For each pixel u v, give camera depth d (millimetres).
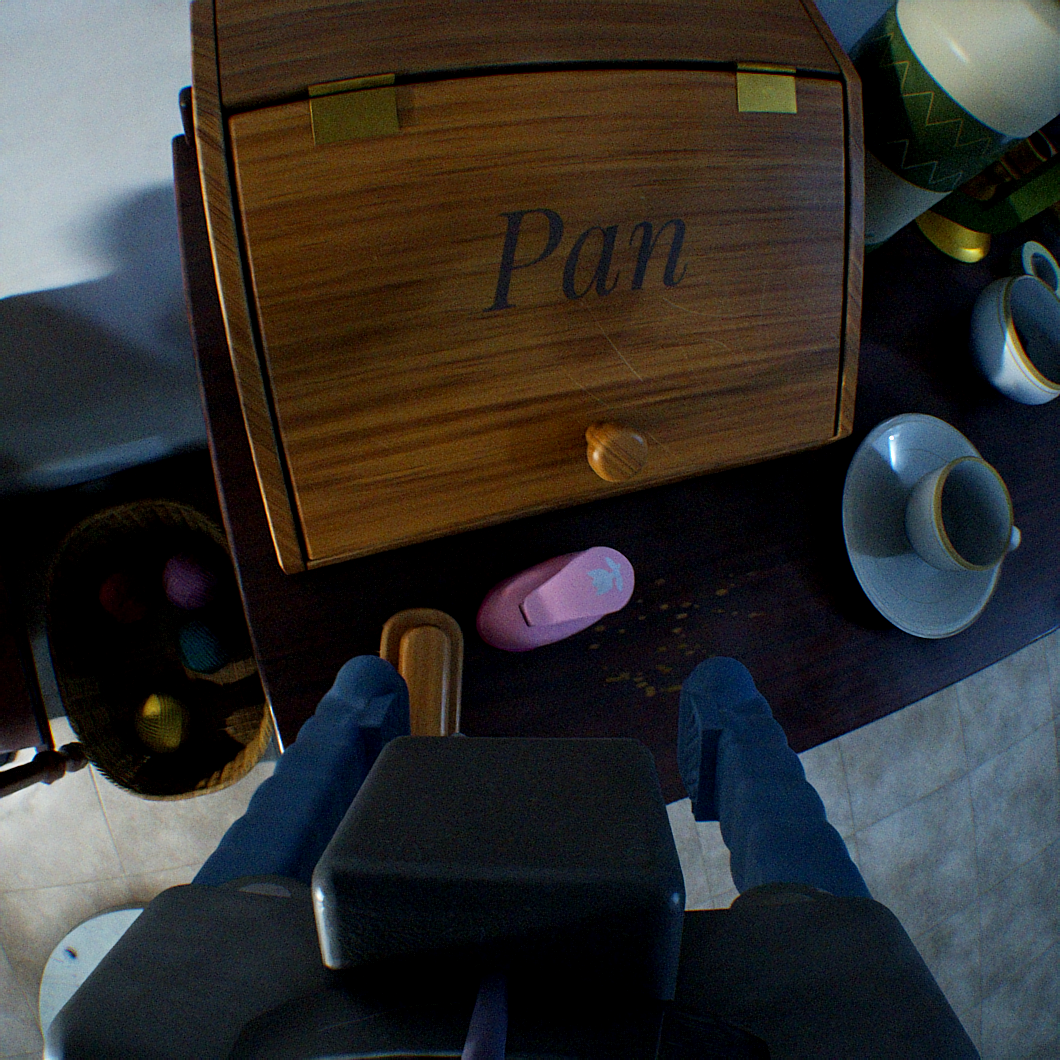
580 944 64
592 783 83
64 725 1121
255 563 397
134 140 421
